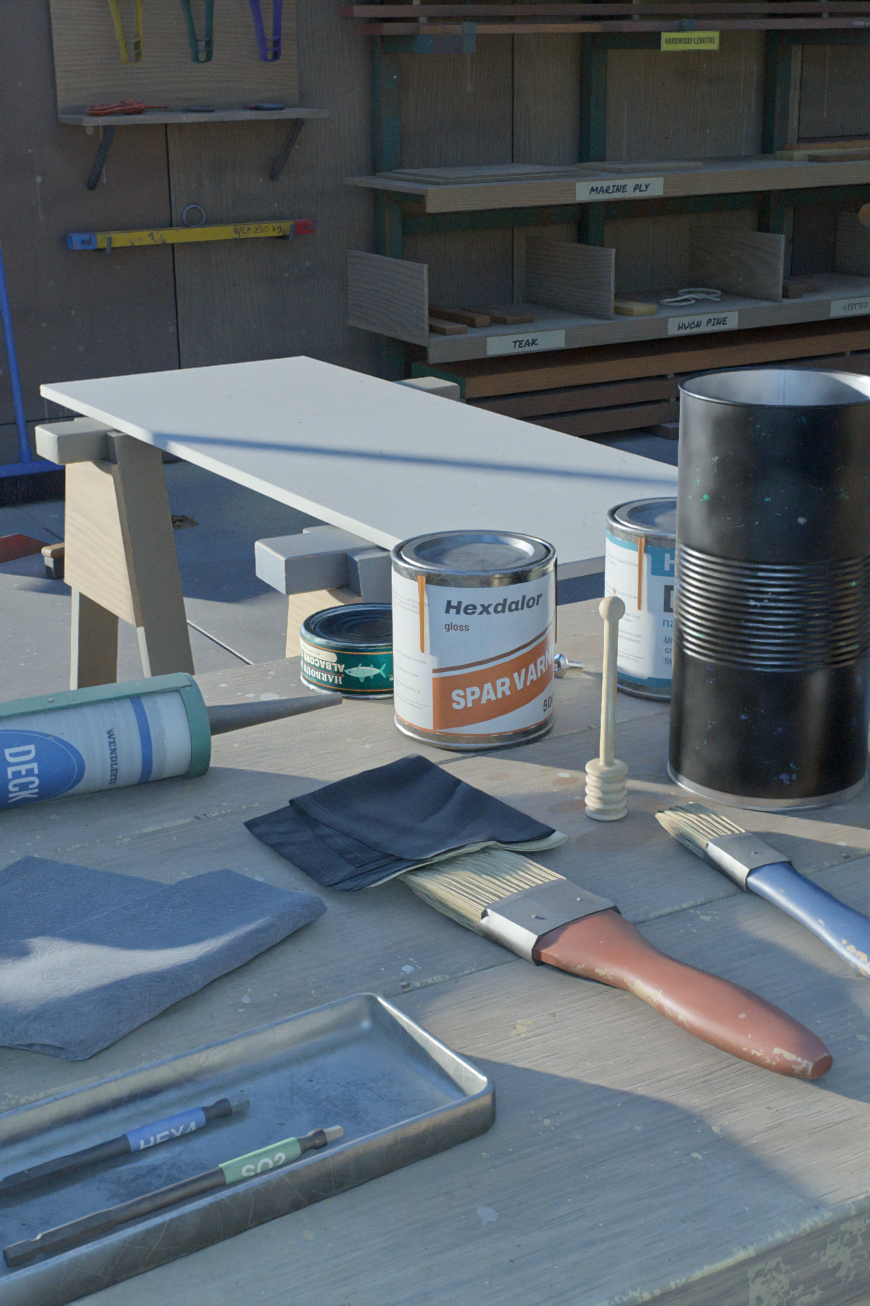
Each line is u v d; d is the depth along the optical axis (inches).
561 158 223.18
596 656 44.17
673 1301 22.26
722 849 32.53
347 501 87.36
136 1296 22.00
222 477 202.04
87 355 199.93
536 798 36.04
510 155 219.52
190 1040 27.57
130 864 33.40
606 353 218.32
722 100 232.72
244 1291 22.06
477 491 88.95
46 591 161.69
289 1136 24.91
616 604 33.76
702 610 34.84
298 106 203.53
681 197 233.63
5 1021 26.67
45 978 27.81
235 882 32.08
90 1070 26.81
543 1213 23.43
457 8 200.18
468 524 83.08
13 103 188.68
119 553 107.42
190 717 36.27
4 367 195.69
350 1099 25.75
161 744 36.09
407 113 211.23
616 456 95.81
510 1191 23.88
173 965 28.44
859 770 35.93
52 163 192.35
